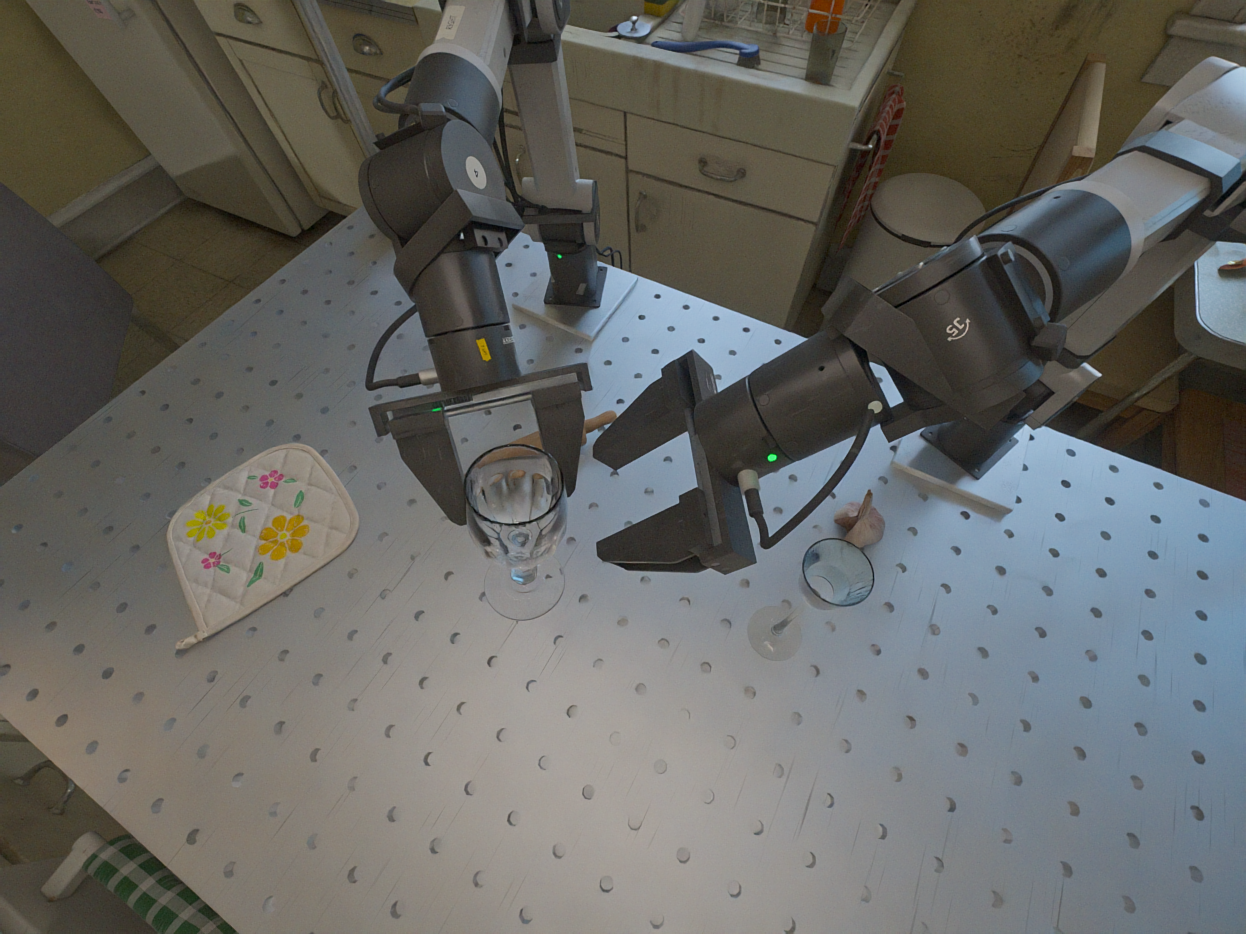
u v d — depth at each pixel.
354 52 1.470
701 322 0.802
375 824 0.490
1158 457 1.675
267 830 0.489
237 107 1.829
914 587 0.596
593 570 0.610
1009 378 0.226
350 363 0.769
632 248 1.569
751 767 0.510
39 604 0.597
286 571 0.606
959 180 1.572
